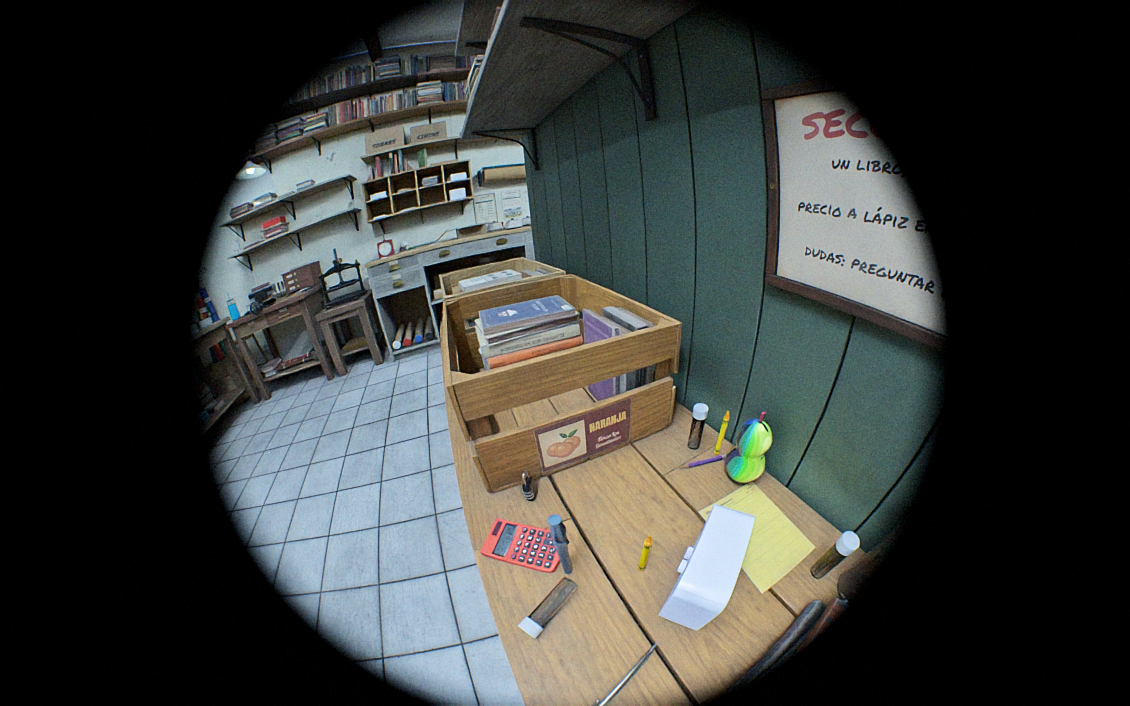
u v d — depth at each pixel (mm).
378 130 1947
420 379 2076
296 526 852
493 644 573
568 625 235
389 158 1967
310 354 2103
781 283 301
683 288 504
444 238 2704
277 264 1965
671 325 431
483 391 353
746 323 392
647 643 204
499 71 420
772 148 241
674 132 385
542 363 370
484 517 382
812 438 319
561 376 388
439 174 2408
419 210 2443
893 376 191
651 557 306
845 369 251
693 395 550
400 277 2154
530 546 329
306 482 1107
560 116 695
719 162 337
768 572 243
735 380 438
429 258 2205
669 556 302
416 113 1967
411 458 1337
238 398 1808
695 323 500
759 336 374
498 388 359
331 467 1232
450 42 1777
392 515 1008
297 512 923
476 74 604
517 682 173
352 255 2343
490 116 688
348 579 697
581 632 226
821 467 294
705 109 311
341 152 1873
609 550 324
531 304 682
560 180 828
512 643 214
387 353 2586
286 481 1086
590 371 403
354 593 652
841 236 211
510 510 394
